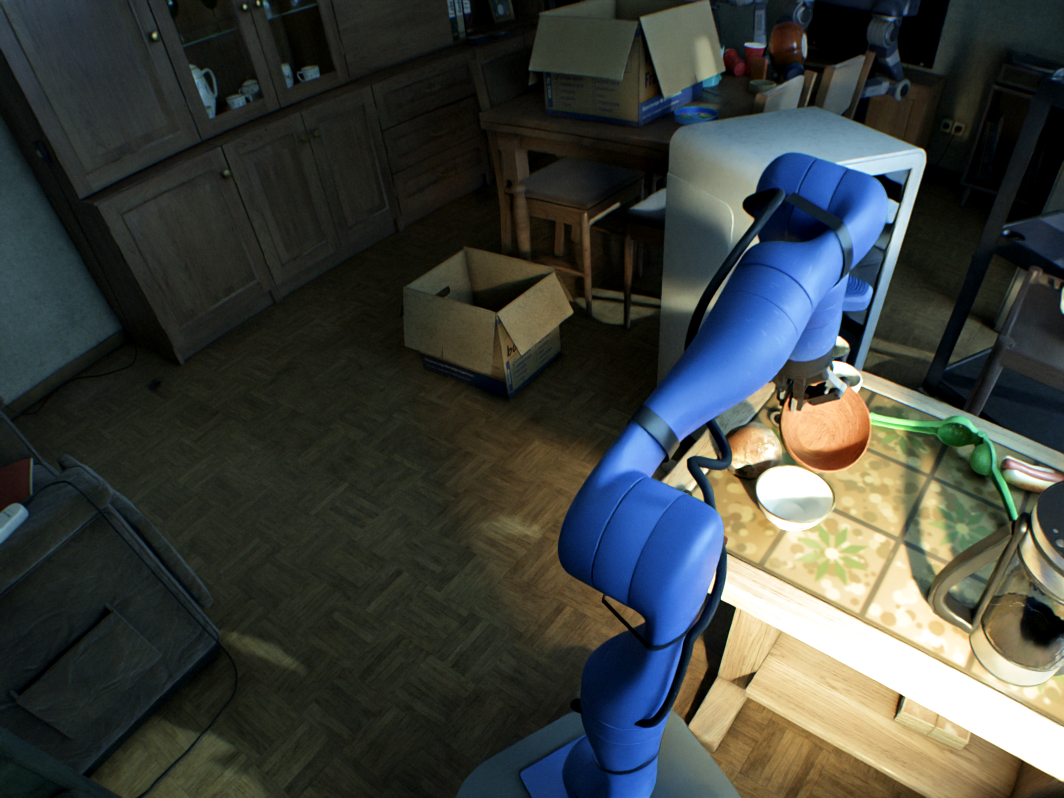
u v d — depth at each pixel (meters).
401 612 1.692
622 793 0.713
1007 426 1.754
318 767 1.454
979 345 2.326
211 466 2.072
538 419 2.113
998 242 1.485
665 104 1.784
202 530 1.902
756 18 2.256
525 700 1.533
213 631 1.498
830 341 0.600
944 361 1.817
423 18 2.573
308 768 1.453
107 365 2.517
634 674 0.522
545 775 1.105
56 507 1.054
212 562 1.824
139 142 1.968
